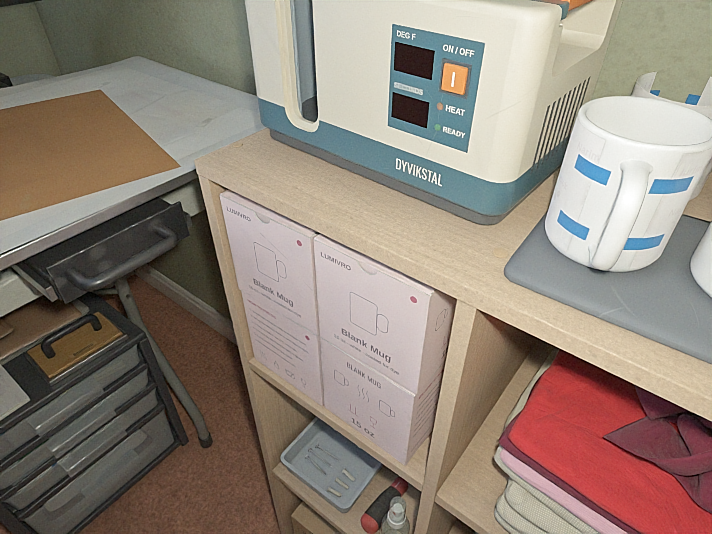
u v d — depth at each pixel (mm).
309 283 484
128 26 1013
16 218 494
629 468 401
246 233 507
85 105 721
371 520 767
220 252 553
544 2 304
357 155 434
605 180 305
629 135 353
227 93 763
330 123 437
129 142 628
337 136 439
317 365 564
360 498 824
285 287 516
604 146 297
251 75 857
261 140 519
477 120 341
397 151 402
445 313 439
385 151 411
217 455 1218
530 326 325
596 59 391
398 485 818
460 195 383
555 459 406
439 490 533
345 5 365
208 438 1217
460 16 313
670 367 288
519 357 628
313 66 507
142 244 567
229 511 1114
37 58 1264
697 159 286
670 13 457
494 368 510
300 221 426
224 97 752
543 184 452
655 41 475
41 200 520
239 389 1370
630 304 318
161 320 1574
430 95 355
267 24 427
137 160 591
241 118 690
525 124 332
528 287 338
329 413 606
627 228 277
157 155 601
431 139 373
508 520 472
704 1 439
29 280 528
